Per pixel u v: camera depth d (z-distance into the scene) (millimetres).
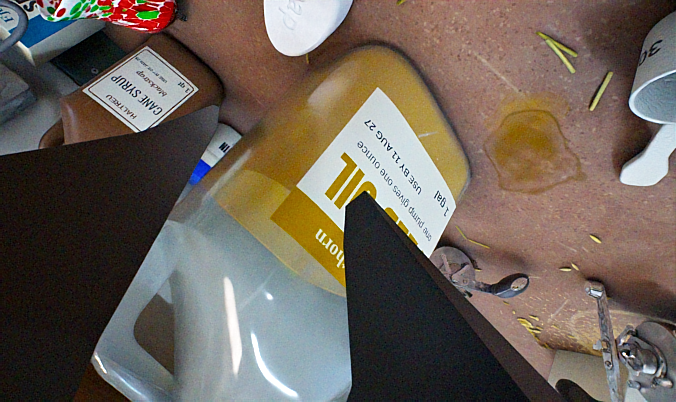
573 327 376
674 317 278
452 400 72
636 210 222
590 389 375
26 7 369
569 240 277
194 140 63
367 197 114
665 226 219
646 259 248
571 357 415
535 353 488
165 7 297
